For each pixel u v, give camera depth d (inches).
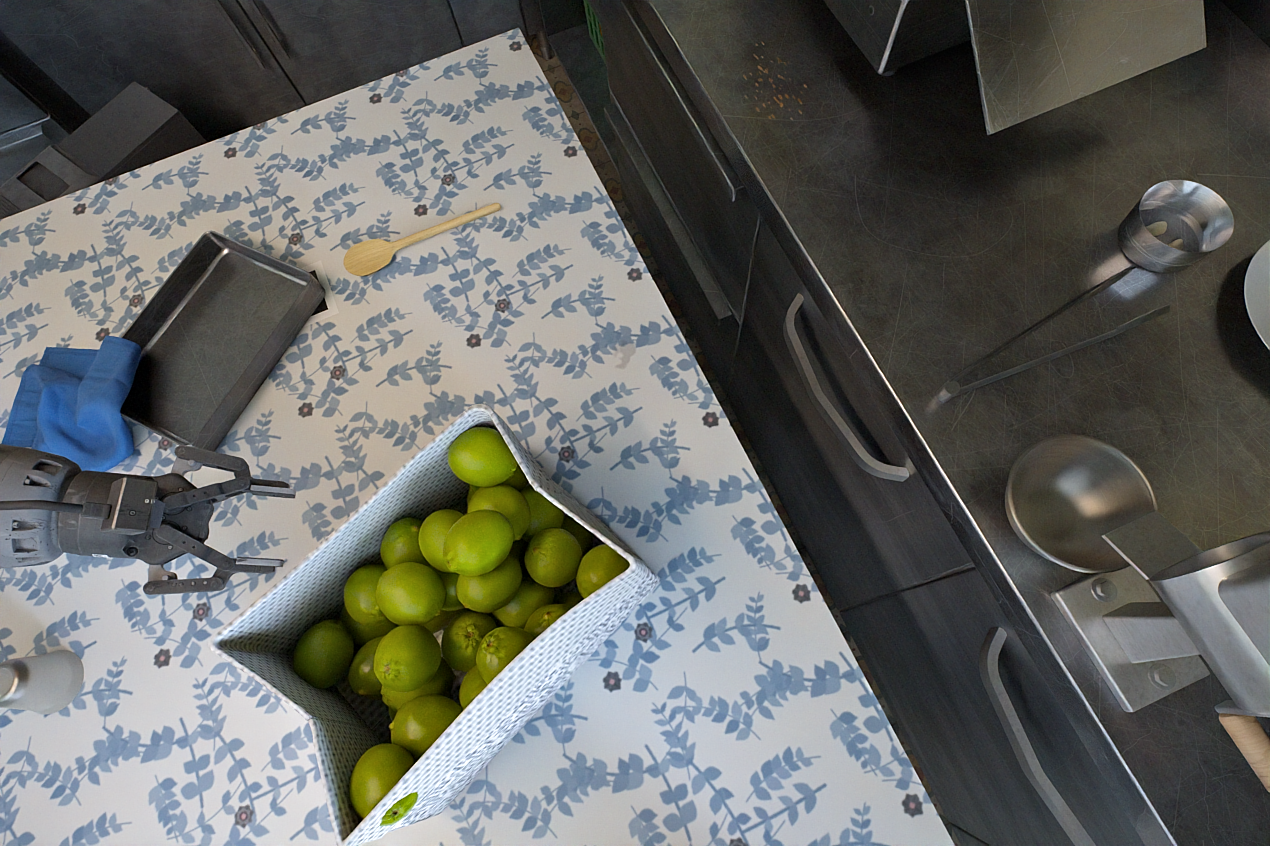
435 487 29.95
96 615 32.68
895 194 30.49
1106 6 27.66
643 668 30.45
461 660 26.83
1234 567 17.21
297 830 29.04
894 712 49.14
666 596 31.46
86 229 40.60
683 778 28.86
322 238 39.40
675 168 45.71
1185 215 28.91
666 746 29.32
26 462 22.11
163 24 59.64
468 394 35.51
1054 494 25.52
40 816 29.80
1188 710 22.87
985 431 26.55
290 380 36.39
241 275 38.69
